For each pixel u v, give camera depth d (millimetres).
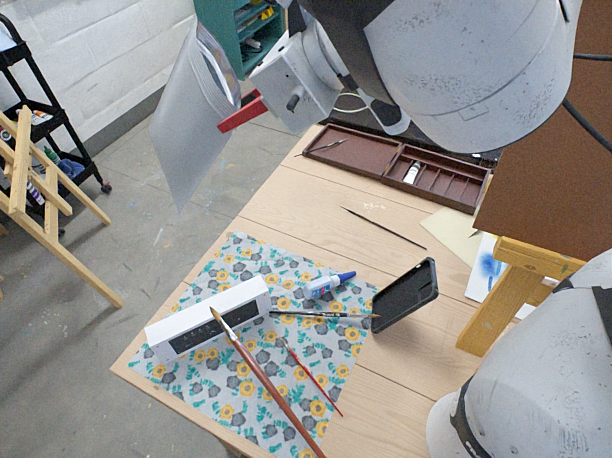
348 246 783
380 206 855
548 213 469
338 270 745
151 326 597
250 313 659
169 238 1753
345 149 978
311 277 735
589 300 274
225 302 622
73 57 1860
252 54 2797
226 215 1841
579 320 260
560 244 478
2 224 1821
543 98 203
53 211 1332
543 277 528
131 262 1669
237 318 648
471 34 165
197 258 1676
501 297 566
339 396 591
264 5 2632
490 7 159
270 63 305
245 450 546
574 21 206
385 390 596
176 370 622
